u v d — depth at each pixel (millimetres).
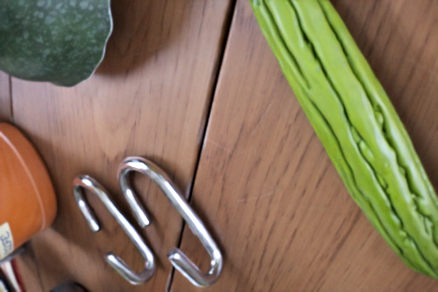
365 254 205
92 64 216
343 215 203
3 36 175
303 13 139
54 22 181
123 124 263
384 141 140
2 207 296
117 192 298
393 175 141
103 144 283
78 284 424
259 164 219
